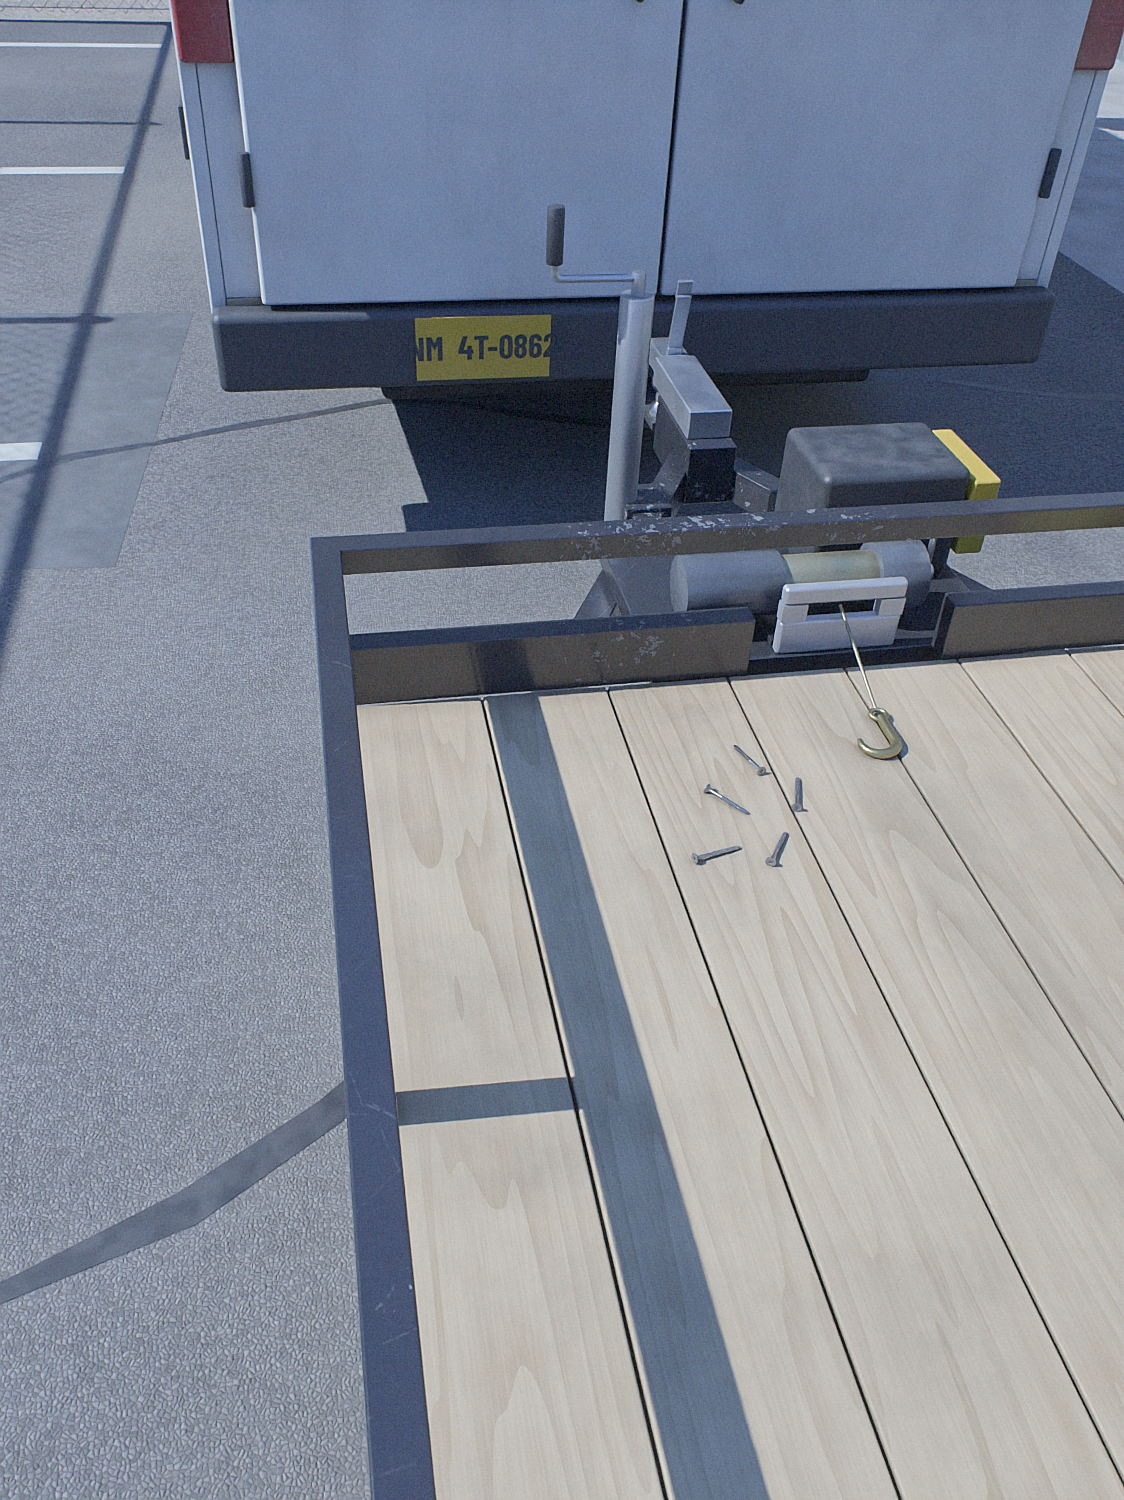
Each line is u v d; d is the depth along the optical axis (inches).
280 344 104.49
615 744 69.00
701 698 72.68
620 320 85.16
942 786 67.35
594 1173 48.29
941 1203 47.87
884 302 112.43
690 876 61.17
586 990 55.31
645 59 96.63
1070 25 100.95
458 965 56.13
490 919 58.39
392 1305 33.51
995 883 61.68
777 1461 40.39
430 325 105.74
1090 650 78.36
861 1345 43.46
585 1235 46.23
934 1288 45.19
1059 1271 45.90
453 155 98.41
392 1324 33.11
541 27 93.88
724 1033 53.77
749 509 99.59
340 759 51.19
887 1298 44.82
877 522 69.49
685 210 104.54
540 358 109.42
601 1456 40.29
